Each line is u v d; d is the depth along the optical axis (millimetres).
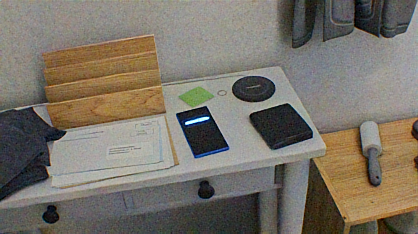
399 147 1205
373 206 1049
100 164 861
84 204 896
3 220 887
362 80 1201
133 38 970
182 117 957
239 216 1450
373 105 1262
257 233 1521
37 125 952
